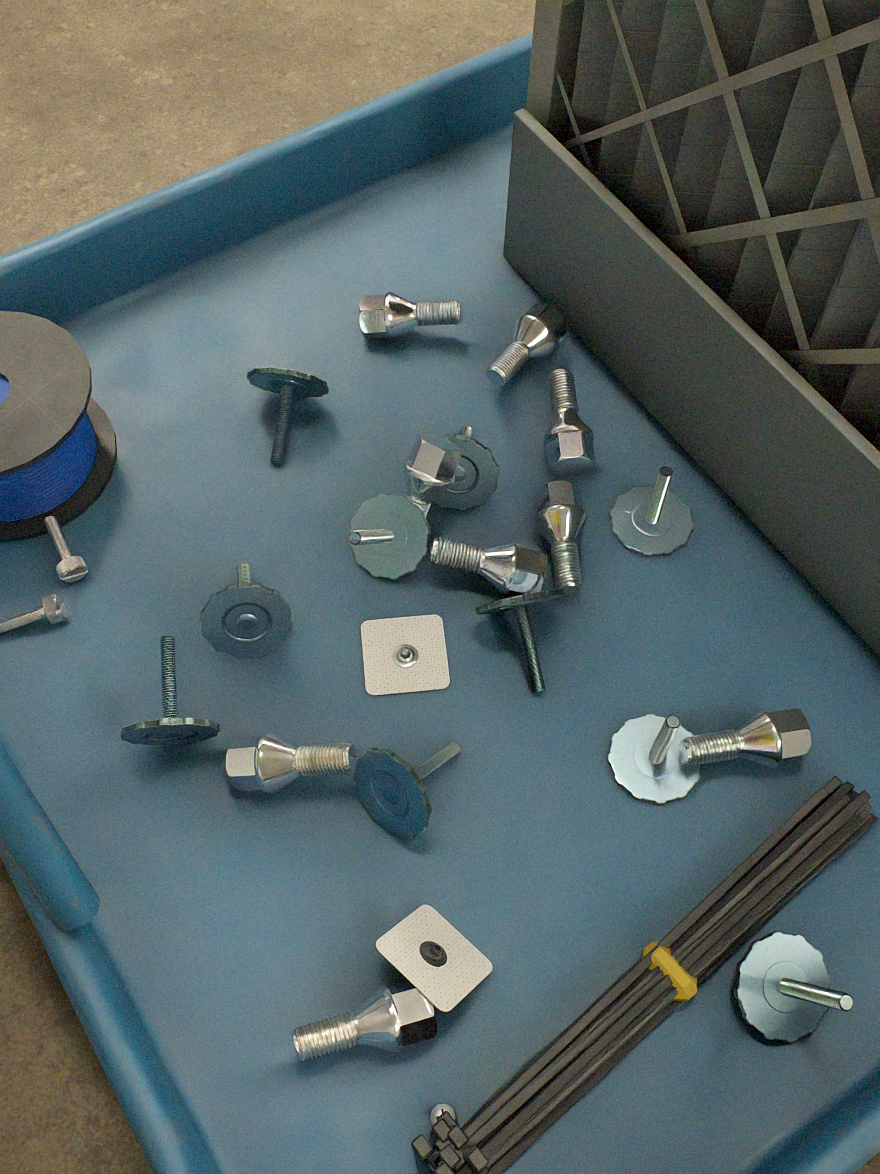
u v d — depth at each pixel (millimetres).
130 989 424
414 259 606
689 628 501
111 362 570
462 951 429
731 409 498
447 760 463
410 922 429
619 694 485
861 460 441
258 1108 406
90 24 898
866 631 493
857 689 487
